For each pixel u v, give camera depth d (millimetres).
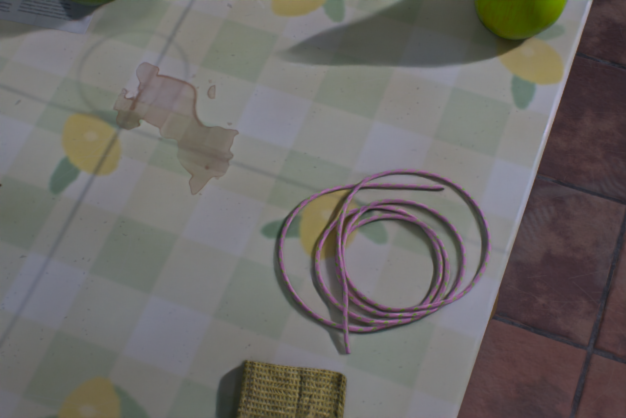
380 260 684
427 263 683
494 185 711
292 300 672
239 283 678
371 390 641
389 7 789
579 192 1588
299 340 658
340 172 718
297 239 693
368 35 776
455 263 682
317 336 659
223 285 678
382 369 647
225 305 671
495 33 762
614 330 1476
